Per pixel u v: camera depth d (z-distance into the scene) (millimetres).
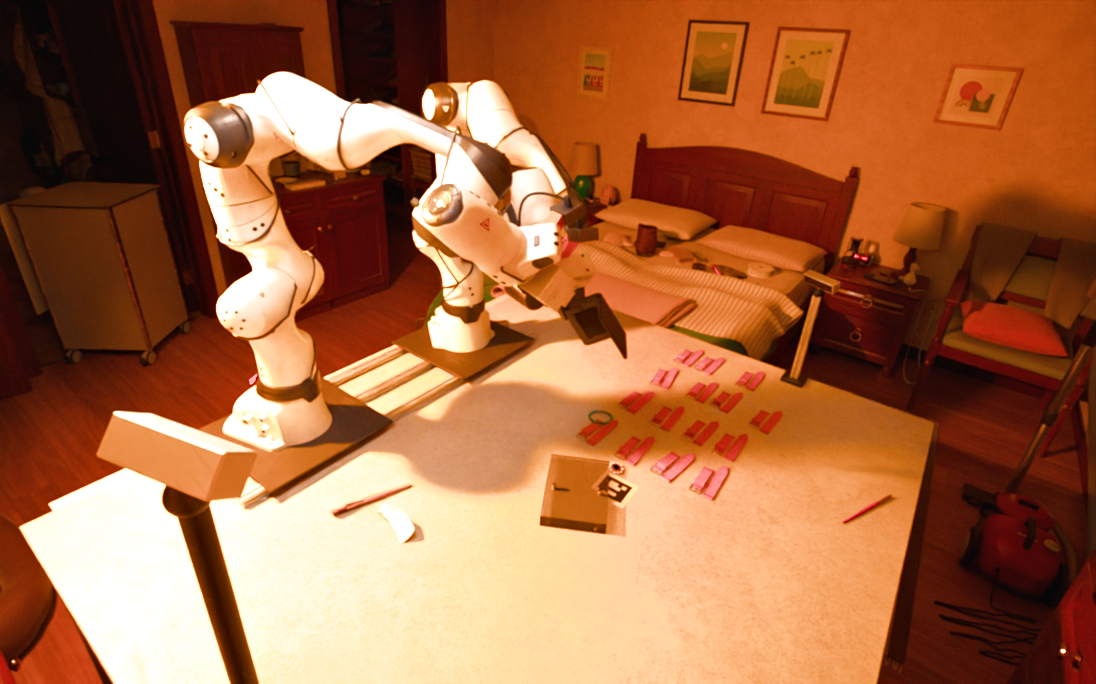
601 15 4035
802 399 1524
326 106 872
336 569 977
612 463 1256
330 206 3445
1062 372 2543
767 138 3621
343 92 3732
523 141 1250
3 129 4823
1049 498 2453
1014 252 2928
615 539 1067
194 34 2817
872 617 947
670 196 4097
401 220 5457
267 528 1048
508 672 835
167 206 3262
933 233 3058
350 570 977
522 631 894
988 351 2694
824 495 1200
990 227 2982
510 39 4568
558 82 4425
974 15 2840
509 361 1620
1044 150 2842
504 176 869
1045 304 2911
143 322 2919
